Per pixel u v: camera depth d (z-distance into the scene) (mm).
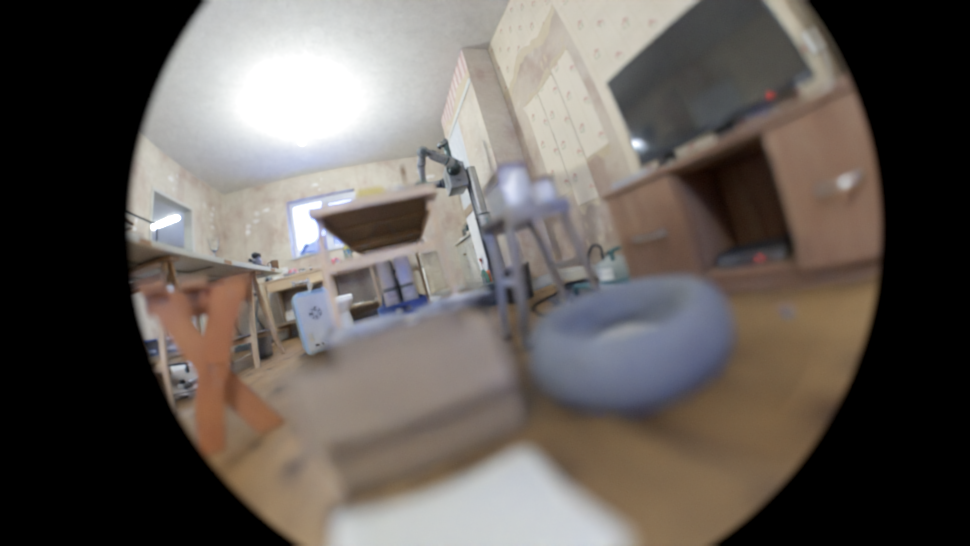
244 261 3099
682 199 783
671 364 340
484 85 2412
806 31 407
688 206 784
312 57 1824
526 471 317
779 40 408
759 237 795
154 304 320
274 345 2516
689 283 528
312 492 275
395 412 345
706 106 701
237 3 920
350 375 342
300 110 2391
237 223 3141
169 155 1654
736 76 576
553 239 2252
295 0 1219
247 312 2969
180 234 3292
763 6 398
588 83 1486
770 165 704
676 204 789
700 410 311
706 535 109
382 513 248
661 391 335
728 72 595
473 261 3661
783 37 392
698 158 695
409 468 339
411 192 1070
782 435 170
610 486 243
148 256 603
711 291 438
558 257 2240
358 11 1593
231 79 1507
